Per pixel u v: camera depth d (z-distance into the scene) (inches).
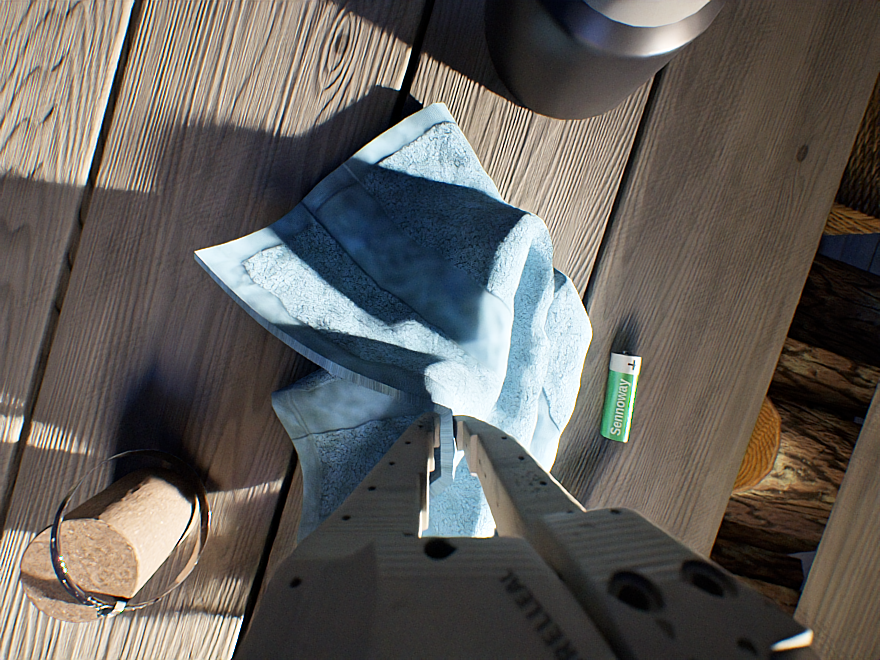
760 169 7.66
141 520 5.65
